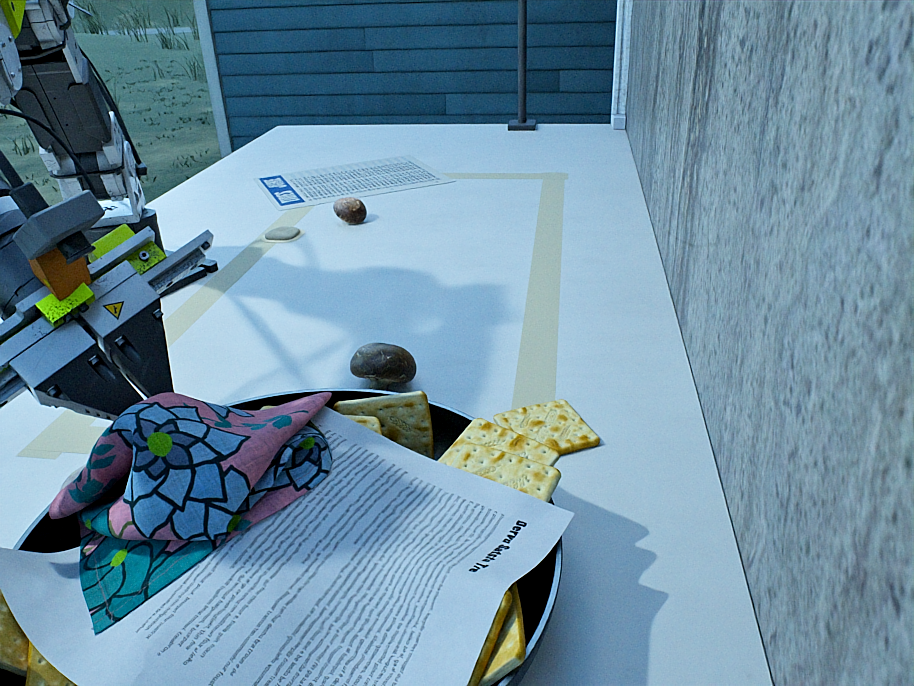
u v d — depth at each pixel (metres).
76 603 0.380
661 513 0.493
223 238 1.015
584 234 0.979
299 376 0.672
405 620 0.364
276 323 0.772
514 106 4.202
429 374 0.668
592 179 1.211
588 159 1.326
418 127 1.621
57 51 0.696
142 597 0.369
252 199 1.177
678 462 0.542
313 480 0.424
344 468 0.439
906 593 0.237
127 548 0.406
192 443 0.393
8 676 0.360
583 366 0.671
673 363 0.670
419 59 4.155
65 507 0.422
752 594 0.425
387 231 1.016
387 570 0.387
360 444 0.462
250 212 1.116
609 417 0.597
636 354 0.687
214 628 0.349
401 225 1.036
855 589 0.278
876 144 0.274
